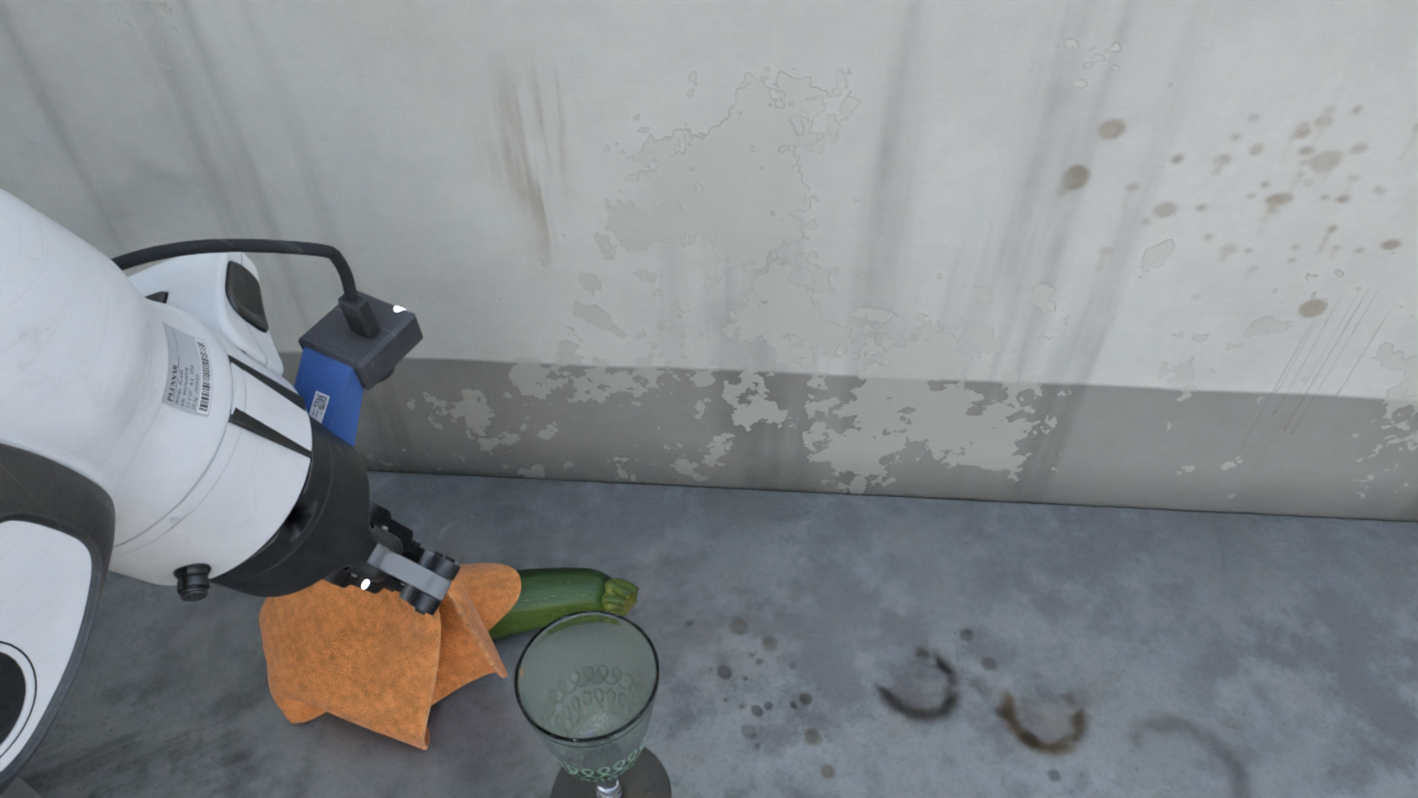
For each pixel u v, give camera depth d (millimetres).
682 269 555
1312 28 433
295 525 359
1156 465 639
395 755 543
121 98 505
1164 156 482
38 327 239
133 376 269
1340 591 615
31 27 481
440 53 473
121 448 272
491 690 572
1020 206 509
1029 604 610
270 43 477
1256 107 461
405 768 537
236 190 541
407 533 456
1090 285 541
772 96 477
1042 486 662
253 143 518
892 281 550
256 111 505
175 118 511
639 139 498
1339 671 573
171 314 307
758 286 560
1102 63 452
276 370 351
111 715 563
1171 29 438
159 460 286
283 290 590
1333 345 558
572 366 616
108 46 485
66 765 541
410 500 681
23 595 233
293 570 369
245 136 516
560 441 667
